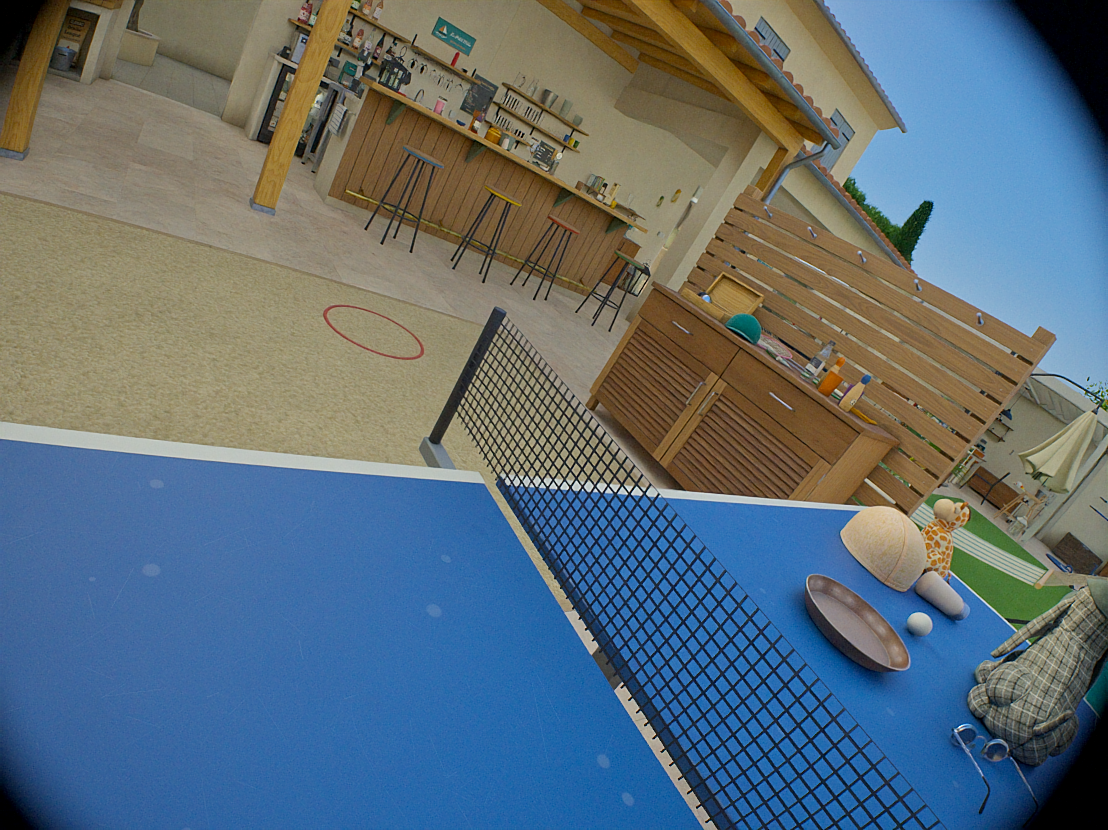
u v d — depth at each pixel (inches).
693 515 33.07
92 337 66.29
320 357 91.95
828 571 36.16
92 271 78.80
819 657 25.89
